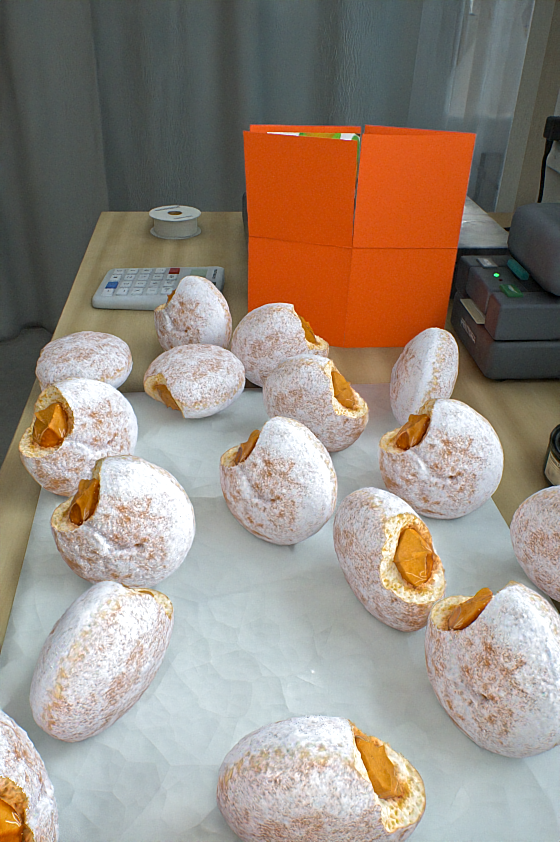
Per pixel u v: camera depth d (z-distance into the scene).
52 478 0.515
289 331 0.637
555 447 0.565
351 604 0.461
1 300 2.604
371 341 0.767
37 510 0.530
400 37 2.425
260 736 0.298
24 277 2.681
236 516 0.506
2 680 0.405
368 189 0.681
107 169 2.534
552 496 0.436
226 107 2.457
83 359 0.627
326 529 0.521
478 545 0.512
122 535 0.432
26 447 0.515
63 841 0.334
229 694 0.403
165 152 2.521
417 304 0.748
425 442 0.503
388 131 0.700
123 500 0.430
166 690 0.404
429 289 0.740
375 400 0.677
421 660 0.425
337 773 0.278
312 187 0.679
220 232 1.079
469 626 0.359
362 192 0.682
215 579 0.477
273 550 0.501
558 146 1.058
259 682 0.410
